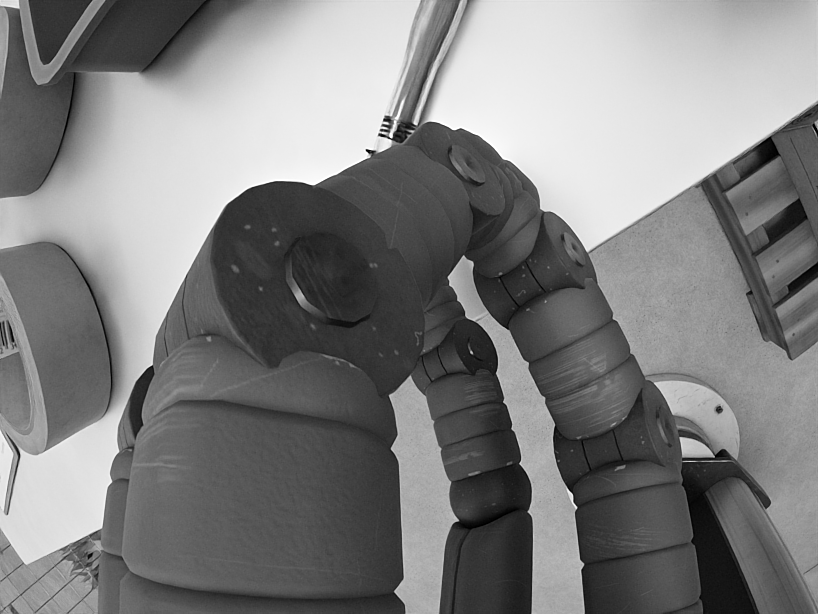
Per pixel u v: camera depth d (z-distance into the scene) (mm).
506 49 116
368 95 128
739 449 940
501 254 68
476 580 75
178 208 154
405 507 1206
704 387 888
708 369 920
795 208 779
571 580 1149
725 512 728
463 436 93
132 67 134
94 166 161
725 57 99
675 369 941
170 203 155
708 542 709
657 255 895
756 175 671
